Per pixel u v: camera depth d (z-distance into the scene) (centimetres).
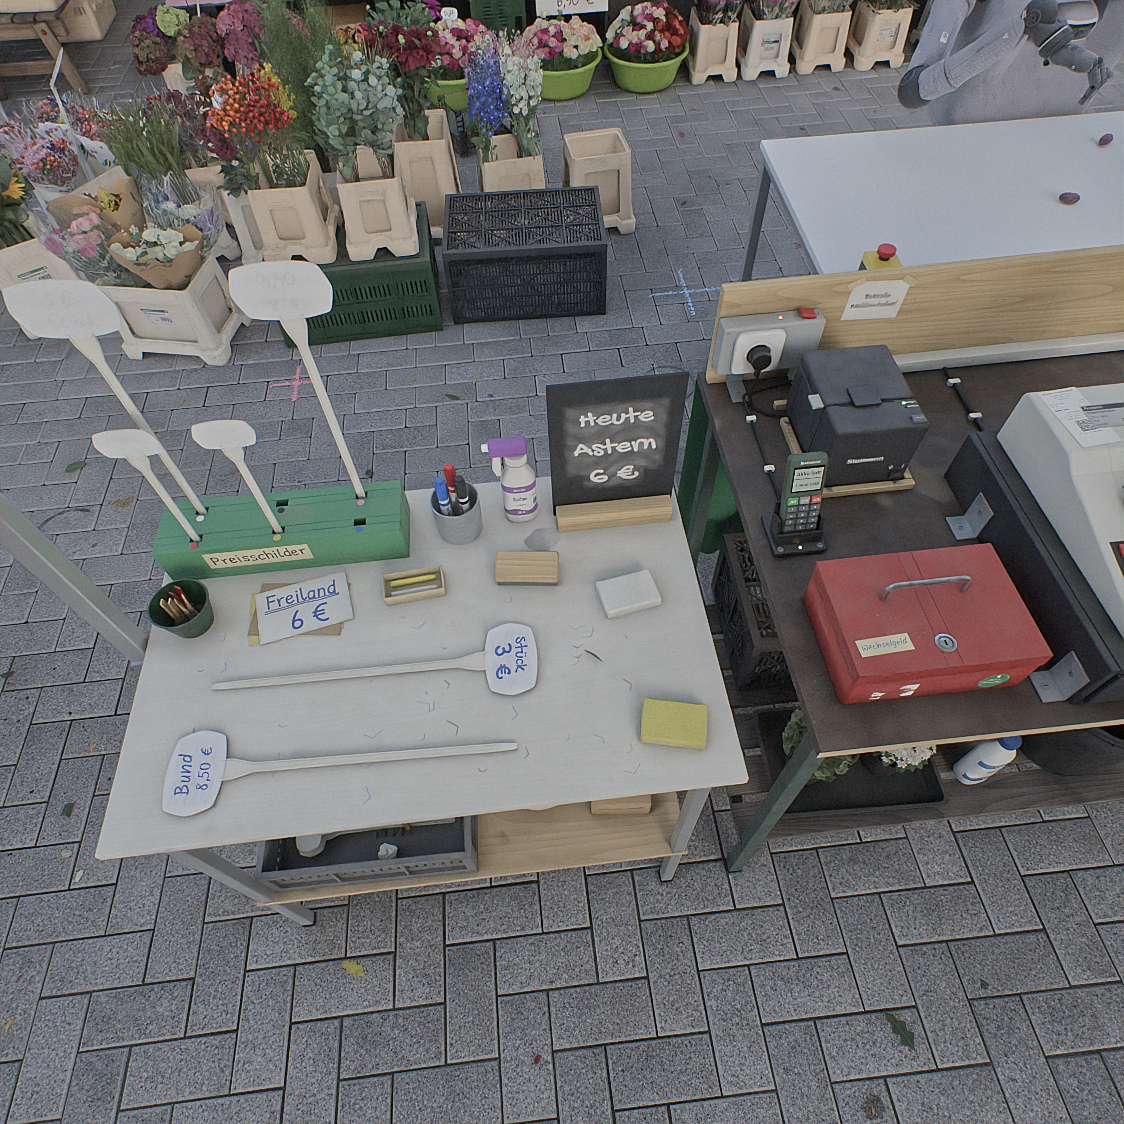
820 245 179.3
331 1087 150.3
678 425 114.5
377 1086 150.0
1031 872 169.3
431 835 150.2
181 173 292.3
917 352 136.5
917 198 189.6
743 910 166.5
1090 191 188.5
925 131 208.7
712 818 178.3
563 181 317.5
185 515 123.2
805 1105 146.2
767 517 117.4
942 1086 147.4
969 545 103.7
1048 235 178.4
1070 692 98.1
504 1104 147.7
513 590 122.0
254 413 264.2
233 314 284.3
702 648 114.7
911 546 114.8
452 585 123.0
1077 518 98.7
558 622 118.2
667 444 117.8
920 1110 145.4
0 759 192.7
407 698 111.5
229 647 117.5
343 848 149.3
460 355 278.8
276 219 253.3
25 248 272.7
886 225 183.2
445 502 121.2
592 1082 149.2
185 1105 149.5
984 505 112.0
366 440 254.8
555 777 103.8
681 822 132.4
